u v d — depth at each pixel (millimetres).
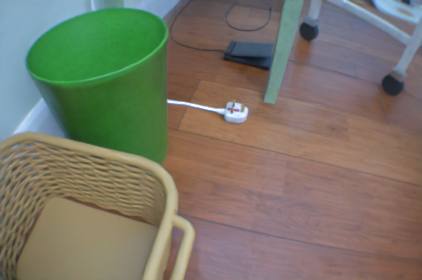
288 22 504
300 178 547
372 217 491
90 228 456
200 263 434
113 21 453
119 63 522
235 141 602
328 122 653
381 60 884
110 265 417
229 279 418
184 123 629
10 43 377
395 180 550
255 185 534
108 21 451
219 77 743
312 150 595
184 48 832
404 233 465
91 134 386
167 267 427
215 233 470
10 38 373
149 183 382
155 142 480
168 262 433
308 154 587
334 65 823
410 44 603
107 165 382
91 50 481
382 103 720
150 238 453
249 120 644
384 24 640
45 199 476
